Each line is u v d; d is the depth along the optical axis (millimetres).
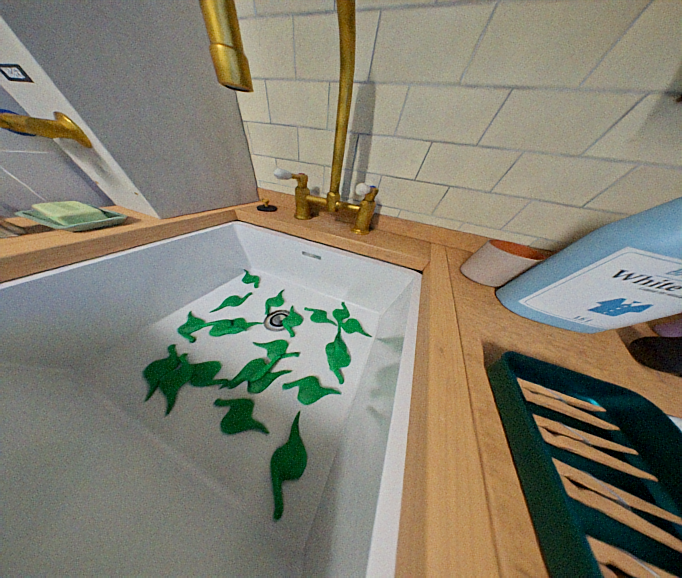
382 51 250
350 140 343
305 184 393
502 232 355
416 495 104
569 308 194
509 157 277
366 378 302
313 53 278
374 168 362
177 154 325
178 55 273
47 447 162
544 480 92
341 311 476
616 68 196
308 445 259
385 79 268
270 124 378
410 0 214
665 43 178
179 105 299
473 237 377
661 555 88
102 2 205
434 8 212
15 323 234
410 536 94
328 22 250
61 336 276
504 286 255
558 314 204
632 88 200
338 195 378
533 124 245
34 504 121
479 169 300
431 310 223
